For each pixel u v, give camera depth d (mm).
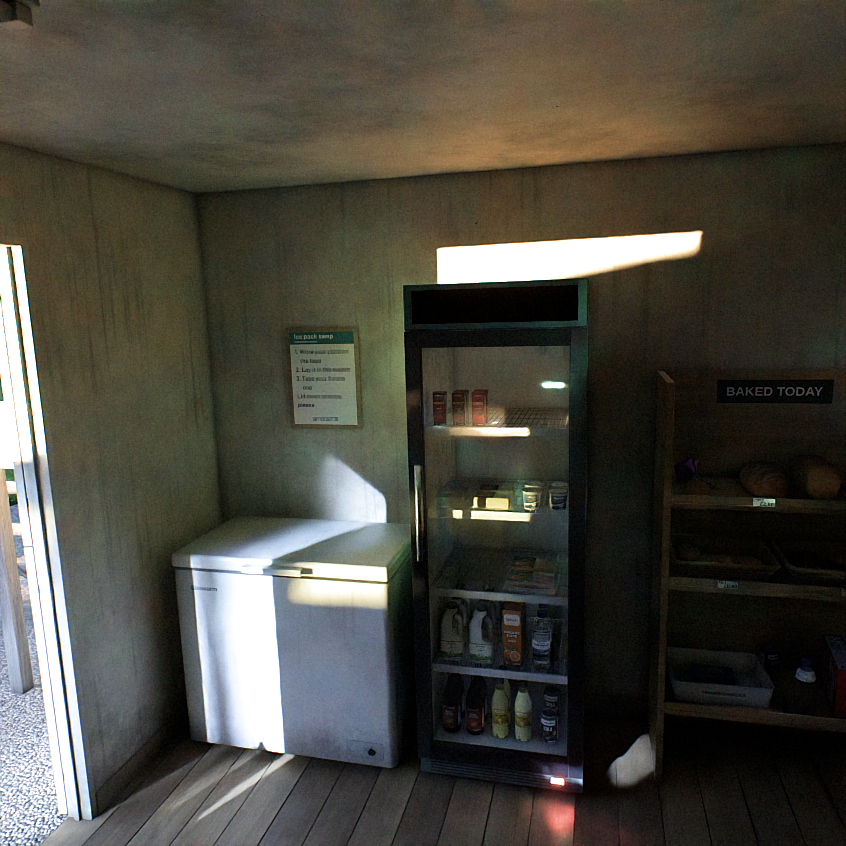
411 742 2864
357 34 1333
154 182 2776
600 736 2865
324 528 2972
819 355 2571
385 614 2539
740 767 2651
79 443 2393
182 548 2776
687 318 2661
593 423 2817
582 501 2274
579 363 2201
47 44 1334
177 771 2729
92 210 2441
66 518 2338
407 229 2867
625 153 2502
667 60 1533
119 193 2577
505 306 2231
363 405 3048
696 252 2613
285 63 1478
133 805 2548
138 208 2685
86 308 2418
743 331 2620
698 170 2564
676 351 2691
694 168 2566
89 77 1527
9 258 2152
